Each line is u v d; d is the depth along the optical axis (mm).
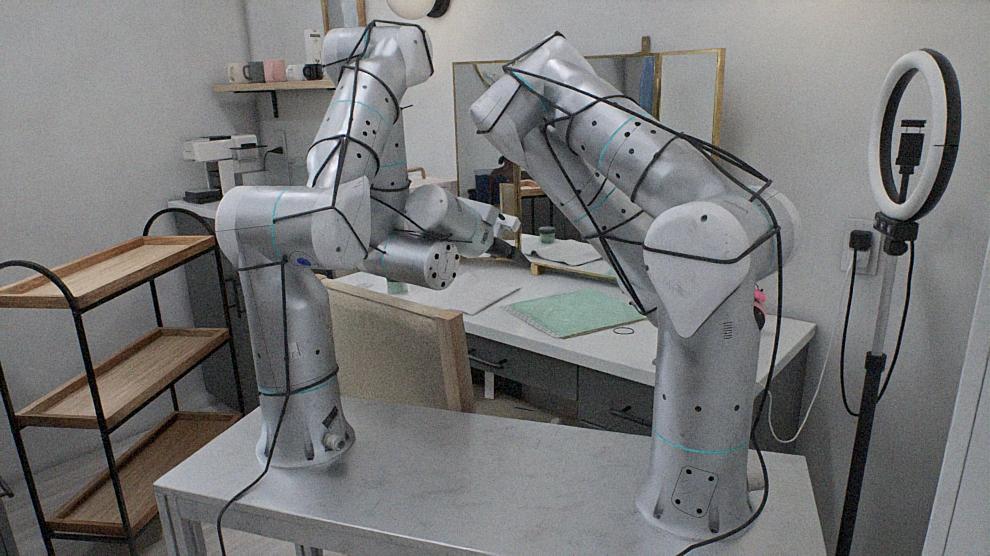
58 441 2374
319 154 963
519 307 1632
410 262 1247
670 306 770
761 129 1461
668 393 814
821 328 1483
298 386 988
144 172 2447
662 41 1558
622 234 1029
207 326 2601
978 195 1230
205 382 2751
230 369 2561
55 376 2330
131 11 2311
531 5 1766
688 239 731
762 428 1325
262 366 986
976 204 1236
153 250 2159
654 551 811
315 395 1005
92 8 2215
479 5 1877
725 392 780
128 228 2438
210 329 2312
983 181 1220
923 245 1311
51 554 1834
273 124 2696
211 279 2475
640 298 1062
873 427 1461
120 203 2401
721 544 819
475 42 1919
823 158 1393
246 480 982
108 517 1879
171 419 2403
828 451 1541
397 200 1260
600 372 1368
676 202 843
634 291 1029
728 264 706
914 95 1258
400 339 1226
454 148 2077
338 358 1412
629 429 1356
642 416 1326
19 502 2169
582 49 1700
